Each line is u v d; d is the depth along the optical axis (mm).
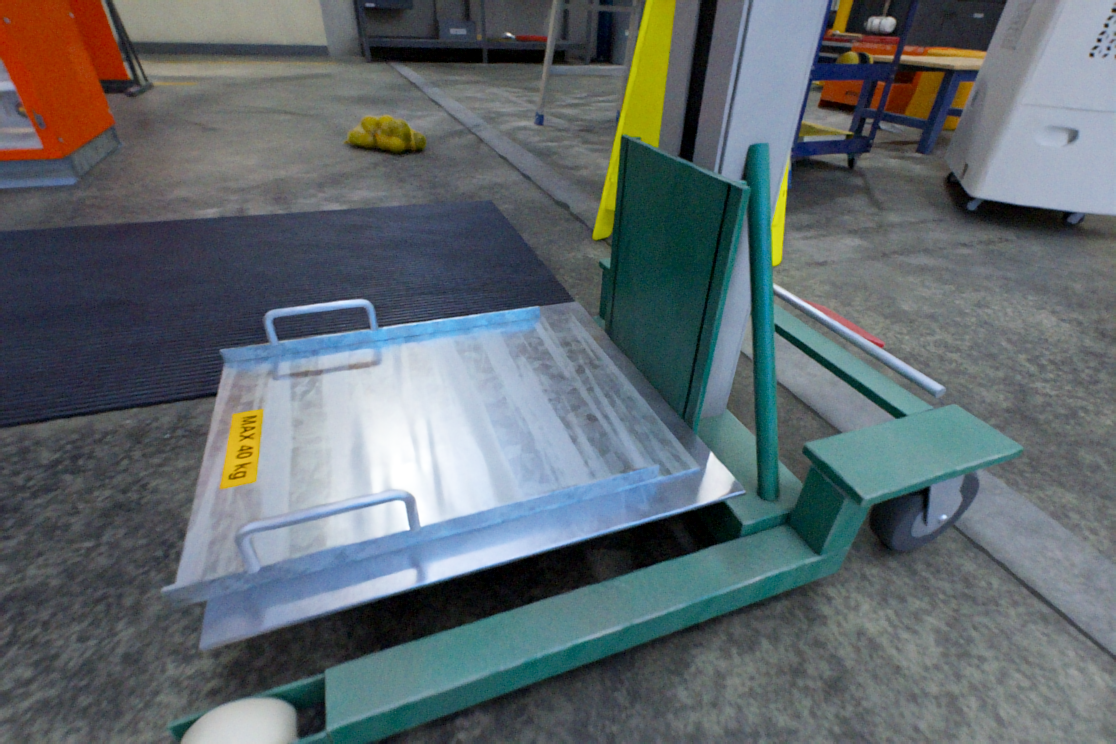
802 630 564
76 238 1338
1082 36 1458
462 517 472
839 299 1236
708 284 538
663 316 630
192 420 803
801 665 533
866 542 662
